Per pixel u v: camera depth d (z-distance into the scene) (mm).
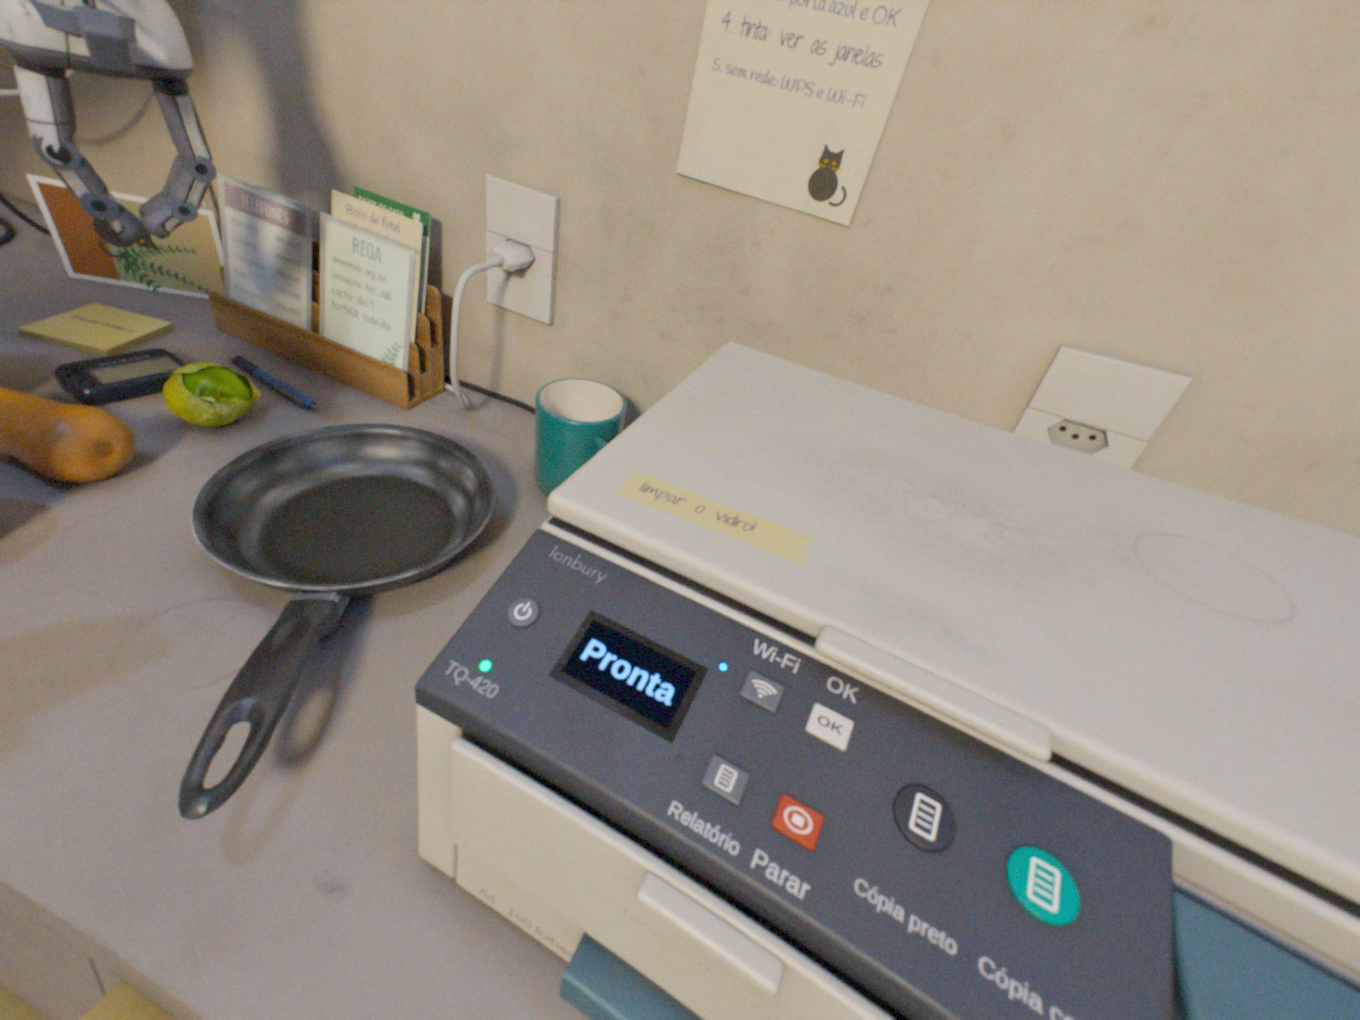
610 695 312
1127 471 471
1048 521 411
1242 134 449
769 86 535
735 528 360
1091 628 343
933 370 575
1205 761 293
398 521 599
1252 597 382
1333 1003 264
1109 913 271
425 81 661
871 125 518
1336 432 495
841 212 549
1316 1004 262
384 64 672
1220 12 433
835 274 574
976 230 520
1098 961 263
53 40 494
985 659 315
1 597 501
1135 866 281
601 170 622
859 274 566
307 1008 347
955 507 408
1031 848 280
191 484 608
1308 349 480
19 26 488
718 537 353
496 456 703
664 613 338
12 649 472
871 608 329
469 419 750
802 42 515
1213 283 482
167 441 649
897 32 490
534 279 694
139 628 492
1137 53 451
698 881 298
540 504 653
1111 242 493
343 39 680
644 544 345
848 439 453
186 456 636
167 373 703
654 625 334
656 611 338
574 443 616
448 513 617
